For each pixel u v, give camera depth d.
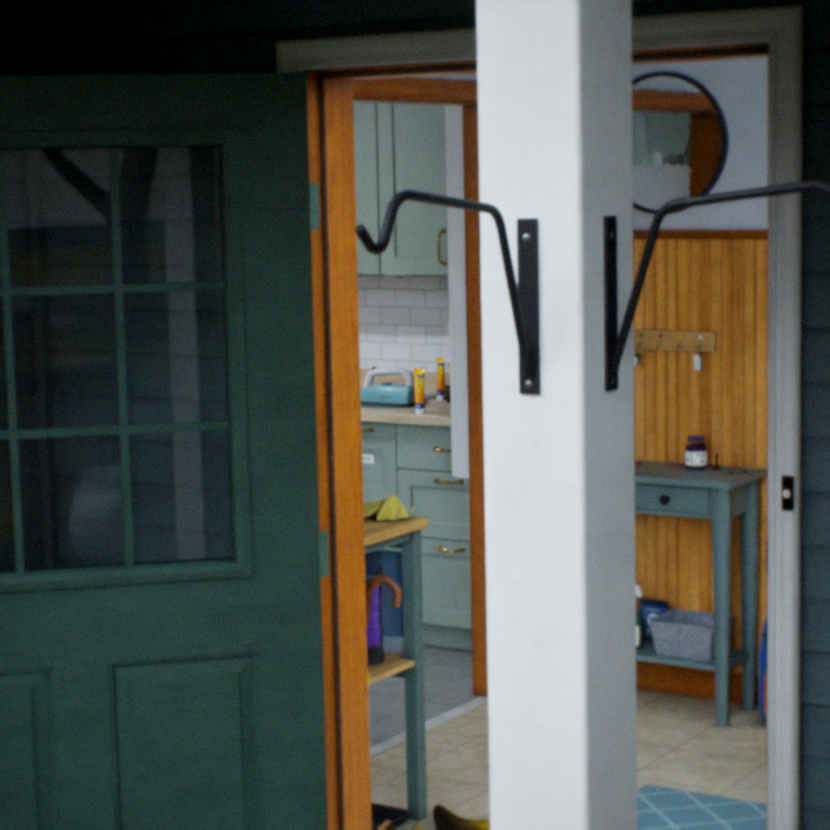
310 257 4.063
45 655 4.047
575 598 1.955
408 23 3.923
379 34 3.963
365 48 3.955
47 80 3.906
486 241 1.963
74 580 4.030
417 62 3.903
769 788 3.658
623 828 2.053
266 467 4.098
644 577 6.691
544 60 1.901
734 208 6.355
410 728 5.381
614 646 2.012
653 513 6.310
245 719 4.164
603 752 2.003
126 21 4.330
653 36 3.602
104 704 4.086
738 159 6.326
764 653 6.227
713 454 6.490
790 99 3.460
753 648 6.409
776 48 3.475
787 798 3.628
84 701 4.077
